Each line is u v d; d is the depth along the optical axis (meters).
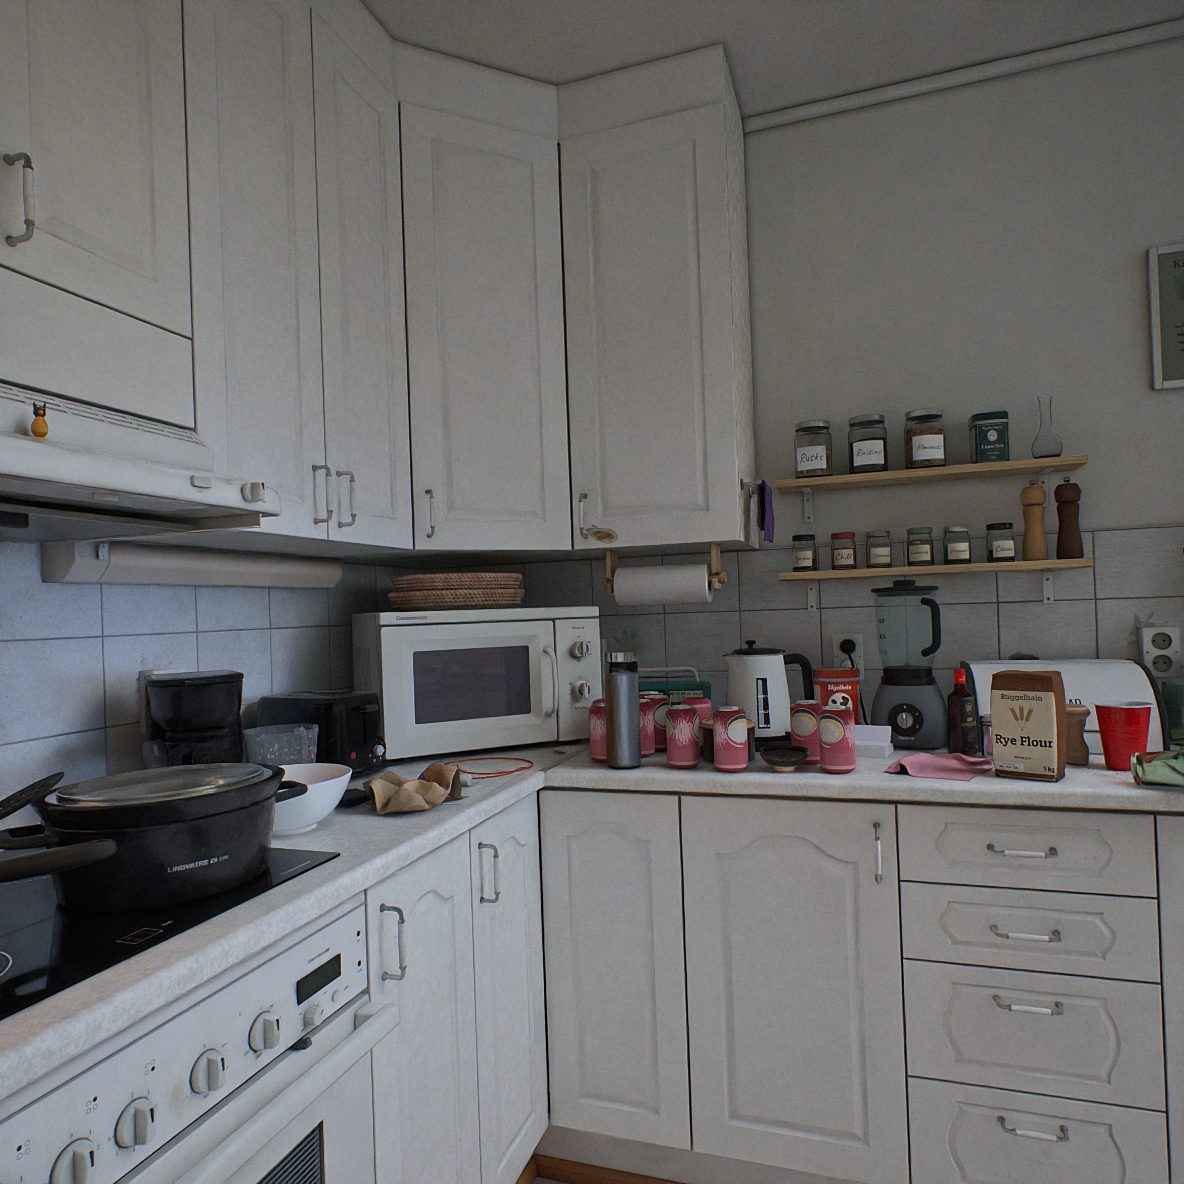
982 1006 1.391
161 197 1.135
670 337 1.832
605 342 1.882
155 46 1.135
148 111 1.123
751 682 1.765
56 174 0.986
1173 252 1.795
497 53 1.814
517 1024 1.525
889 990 1.440
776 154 2.085
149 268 1.117
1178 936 1.298
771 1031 1.507
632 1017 1.594
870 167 2.011
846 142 2.030
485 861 1.424
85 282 1.018
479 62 1.841
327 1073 0.919
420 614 1.751
